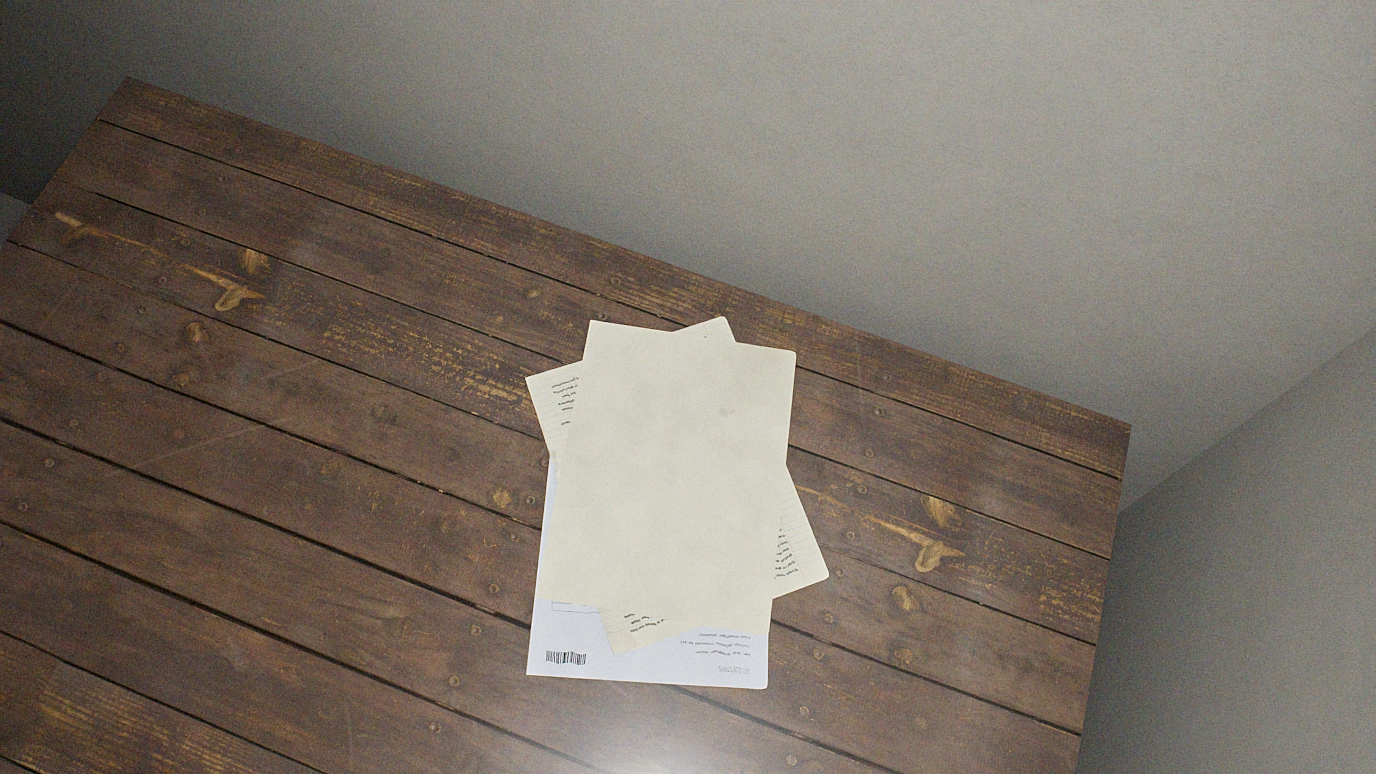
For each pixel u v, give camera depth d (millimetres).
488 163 1096
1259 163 698
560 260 1022
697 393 967
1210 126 688
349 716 833
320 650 854
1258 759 735
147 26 1131
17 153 1643
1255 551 850
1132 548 1130
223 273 998
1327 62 614
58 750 811
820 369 986
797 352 992
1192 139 703
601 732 838
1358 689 650
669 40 824
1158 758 891
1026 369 1028
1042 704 864
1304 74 627
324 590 875
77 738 815
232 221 1023
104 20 1157
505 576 888
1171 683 918
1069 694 869
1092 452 963
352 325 981
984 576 908
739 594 889
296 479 914
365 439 933
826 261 1004
